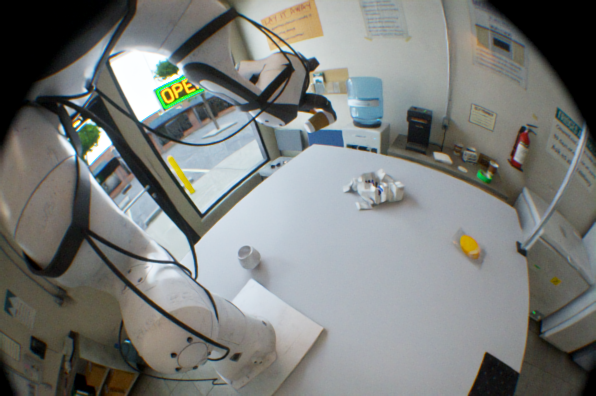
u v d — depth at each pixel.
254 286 0.560
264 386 0.379
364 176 0.723
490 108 0.442
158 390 1.154
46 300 0.407
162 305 0.125
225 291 0.592
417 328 0.385
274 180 0.936
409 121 0.793
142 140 0.889
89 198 0.076
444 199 0.603
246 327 0.343
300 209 0.742
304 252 0.610
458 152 0.834
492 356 0.249
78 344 0.639
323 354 0.414
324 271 0.552
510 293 0.313
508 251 0.385
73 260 0.068
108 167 0.751
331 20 0.528
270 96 0.230
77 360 0.532
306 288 0.533
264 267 0.612
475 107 0.533
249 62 0.220
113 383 0.897
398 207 0.632
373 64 0.765
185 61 0.106
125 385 1.036
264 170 1.947
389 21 0.360
